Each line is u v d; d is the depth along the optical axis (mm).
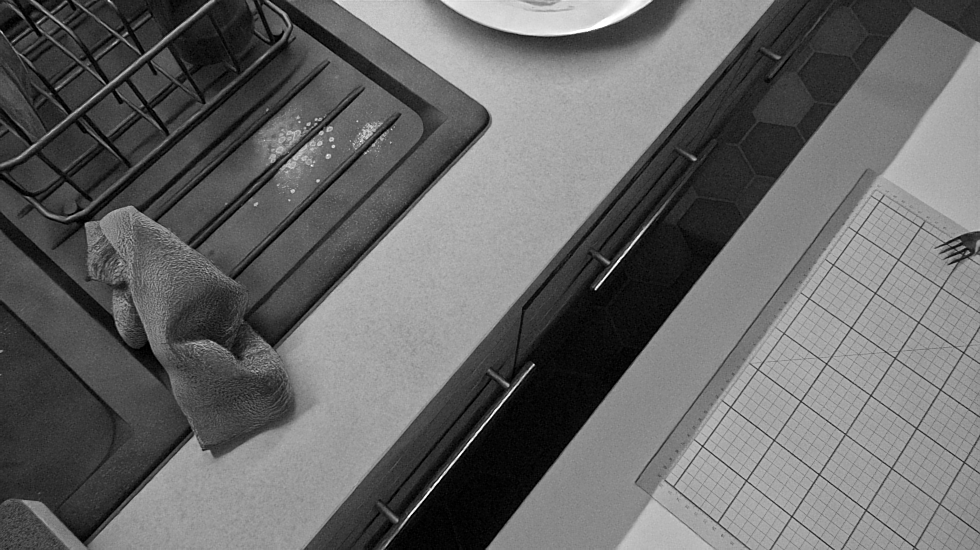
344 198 598
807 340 730
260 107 632
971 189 797
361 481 509
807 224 782
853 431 696
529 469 1384
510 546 662
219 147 617
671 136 812
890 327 735
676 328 738
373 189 593
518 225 583
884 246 768
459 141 606
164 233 503
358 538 795
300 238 585
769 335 732
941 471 682
